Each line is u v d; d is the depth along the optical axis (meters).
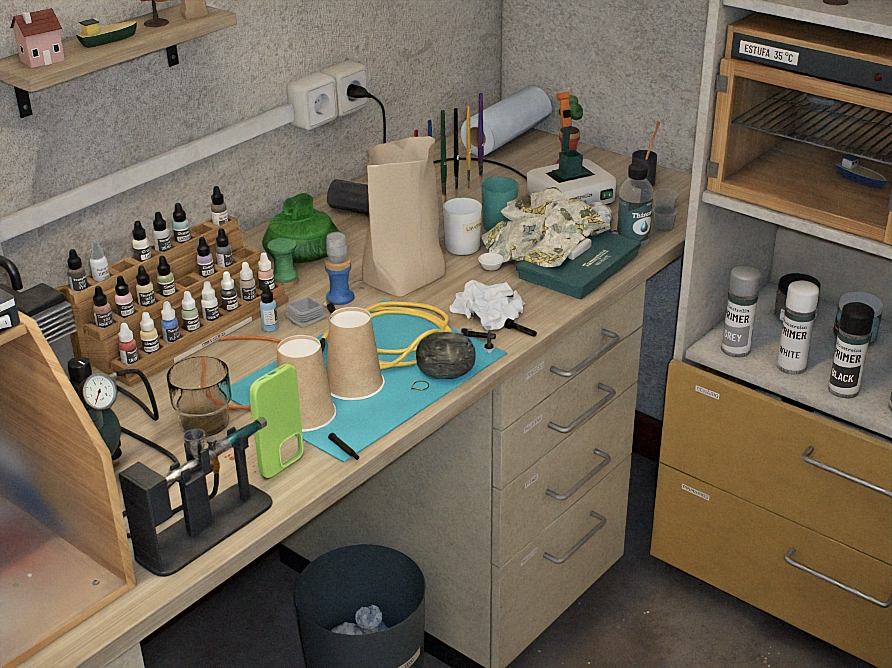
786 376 2.203
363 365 1.784
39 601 1.445
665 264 2.195
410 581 2.263
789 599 2.334
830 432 2.113
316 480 1.650
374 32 2.376
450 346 1.828
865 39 1.902
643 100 2.520
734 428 2.246
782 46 1.926
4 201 1.867
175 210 1.961
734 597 2.522
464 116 2.687
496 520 2.076
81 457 1.404
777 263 2.463
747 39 1.960
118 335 1.861
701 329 2.308
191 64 2.057
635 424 2.896
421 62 2.514
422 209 2.015
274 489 1.635
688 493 2.389
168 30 1.876
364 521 2.337
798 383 2.184
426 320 1.990
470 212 2.200
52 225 1.949
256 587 2.568
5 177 1.855
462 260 2.167
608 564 2.489
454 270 2.137
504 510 2.068
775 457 2.213
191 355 1.917
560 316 2.001
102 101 1.944
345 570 2.294
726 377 2.415
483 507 2.082
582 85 2.603
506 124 2.533
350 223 2.295
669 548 2.486
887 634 2.217
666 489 2.423
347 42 2.328
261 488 1.637
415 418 1.767
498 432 1.977
